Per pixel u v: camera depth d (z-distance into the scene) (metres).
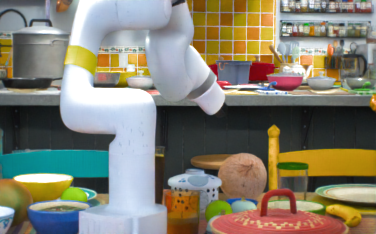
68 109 1.336
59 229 1.445
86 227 1.314
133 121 1.302
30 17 6.130
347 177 3.418
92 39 1.395
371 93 3.598
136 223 1.276
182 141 3.841
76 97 1.335
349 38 6.339
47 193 1.778
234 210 1.632
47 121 3.782
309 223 1.158
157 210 1.337
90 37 1.391
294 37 6.304
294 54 6.166
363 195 1.947
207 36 6.239
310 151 2.139
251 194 1.864
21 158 2.064
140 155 1.311
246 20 6.254
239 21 6.249
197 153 3.851
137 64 6.214
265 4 6.254
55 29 4.254
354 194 1.961
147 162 1.321
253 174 1.852
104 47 6.182
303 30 6.262
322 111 3.884
